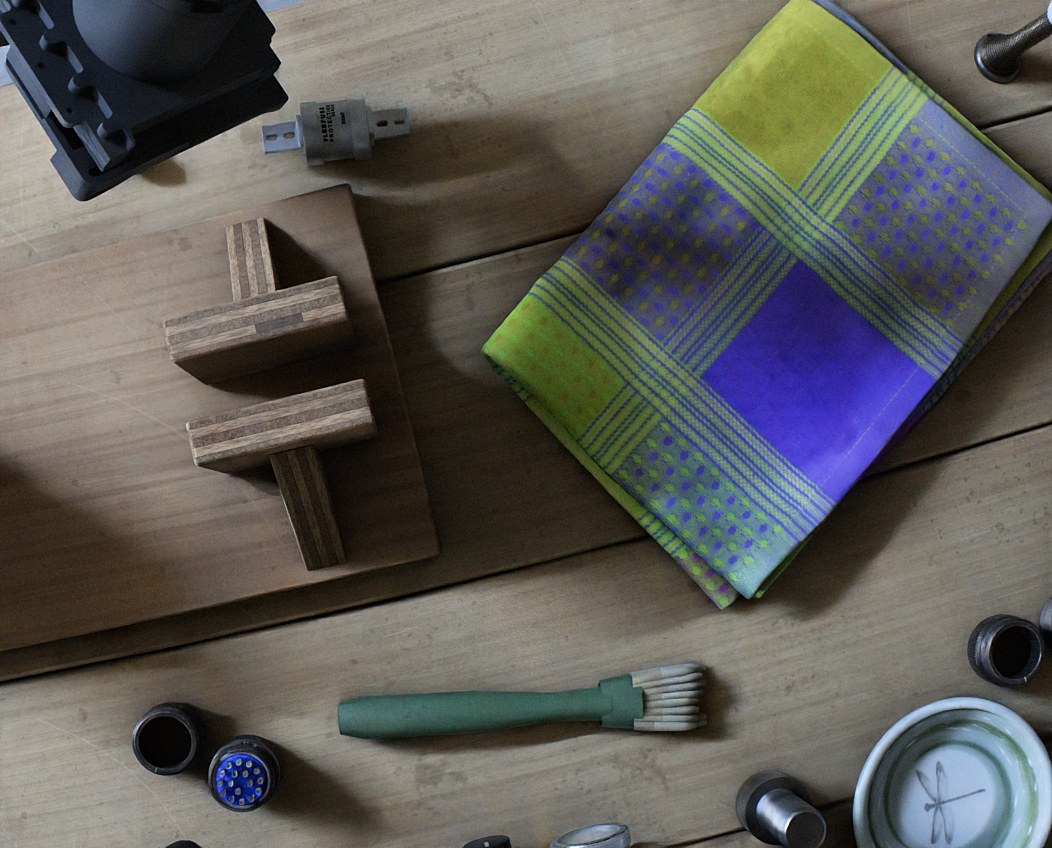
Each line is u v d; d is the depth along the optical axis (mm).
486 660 636
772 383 609
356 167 679
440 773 634
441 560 647
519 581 637
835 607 602
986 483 592
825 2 616
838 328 607
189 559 655
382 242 672
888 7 629
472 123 669
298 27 694
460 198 666
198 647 667
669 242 628
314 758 648
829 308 610
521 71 666
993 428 594
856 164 610
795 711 600
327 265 658
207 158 696
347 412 552
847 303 609
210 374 628
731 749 604
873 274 605
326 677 651
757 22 643
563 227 653
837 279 611
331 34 690
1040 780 550
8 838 674
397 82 679
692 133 632
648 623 621
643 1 657
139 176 702
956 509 594
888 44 627
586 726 621
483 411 651
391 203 673
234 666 662
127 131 531
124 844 662
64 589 666
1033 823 549
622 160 650
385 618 649
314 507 609
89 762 671
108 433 671
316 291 561
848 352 604
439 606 644
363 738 634
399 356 663
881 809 574
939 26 621
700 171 627
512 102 666
